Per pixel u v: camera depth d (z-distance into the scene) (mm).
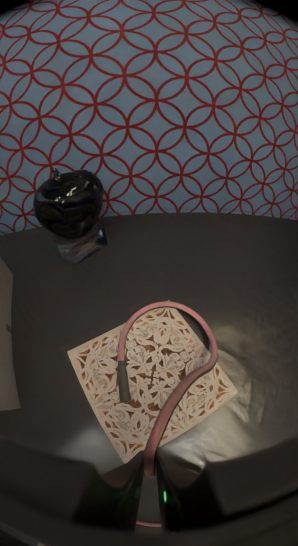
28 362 208
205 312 246
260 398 172
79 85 165
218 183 330
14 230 378
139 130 244
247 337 221
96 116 216
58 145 247
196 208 381
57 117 205
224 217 379
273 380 183
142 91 186
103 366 207
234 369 198
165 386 192
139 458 75
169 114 221
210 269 290
